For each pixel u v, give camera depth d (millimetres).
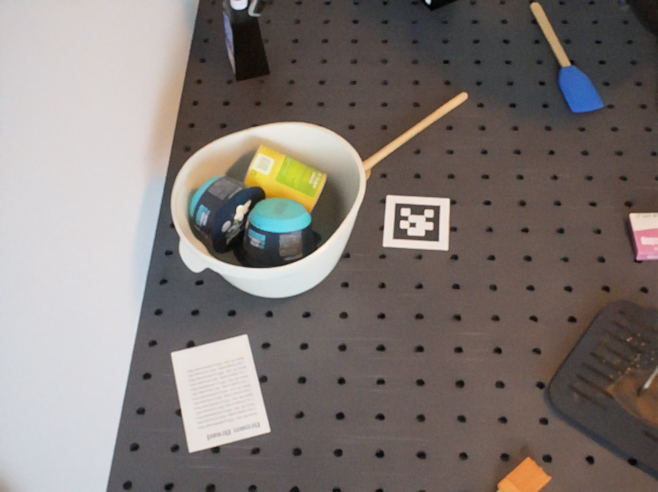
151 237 1320
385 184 1376
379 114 1459
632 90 1469
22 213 841
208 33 1585
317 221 1322
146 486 1116
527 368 1189
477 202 1349
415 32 1566
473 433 1140
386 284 1272
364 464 1122
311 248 1183
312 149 1267
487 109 1456
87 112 1023
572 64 1508
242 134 1242
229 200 1155
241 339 1229
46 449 912
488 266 1283
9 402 818
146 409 1176
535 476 1094
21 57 833
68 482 979
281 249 1151
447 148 1412
